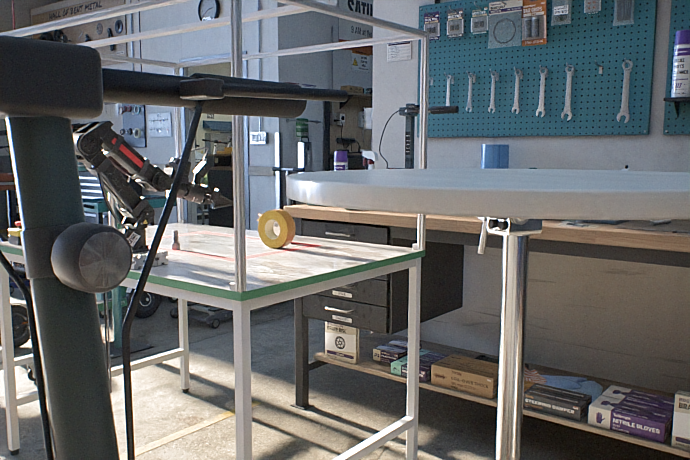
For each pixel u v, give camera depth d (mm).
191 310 4504
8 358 2408
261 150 6504
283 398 3019
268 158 6455
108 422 420
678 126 2435
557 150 2751
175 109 2943
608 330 2694
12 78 382
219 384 3198
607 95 2581
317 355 2986
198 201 2042
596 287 2707
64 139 414
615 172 1274
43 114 402
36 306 409
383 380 3255
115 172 1834
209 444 2549
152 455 2457
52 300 405
